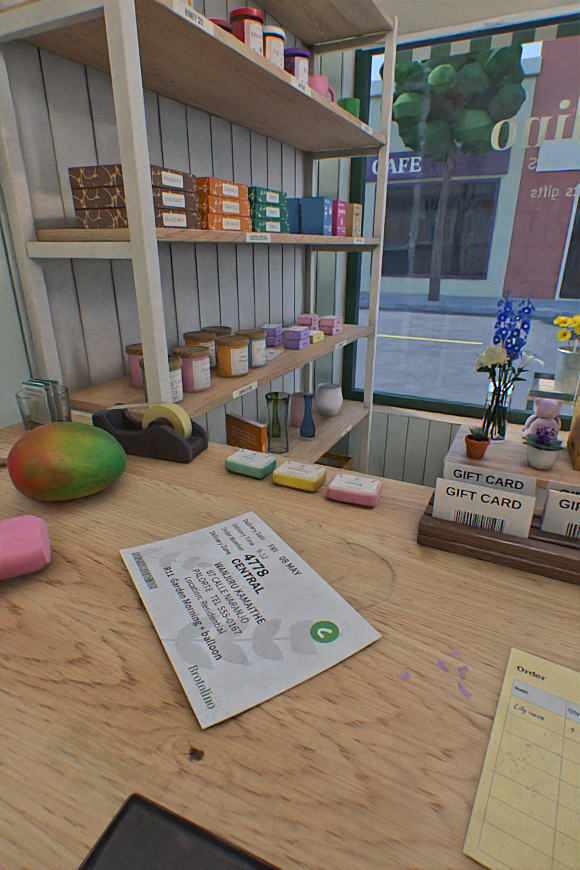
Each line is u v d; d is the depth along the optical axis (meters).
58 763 0.271
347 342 1.747
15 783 0.260
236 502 0.546
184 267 1.374
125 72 0.702
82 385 1.125
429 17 1.794
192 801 0.252
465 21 1.750
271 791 0.257
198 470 0.624
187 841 0.233
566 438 1.985
